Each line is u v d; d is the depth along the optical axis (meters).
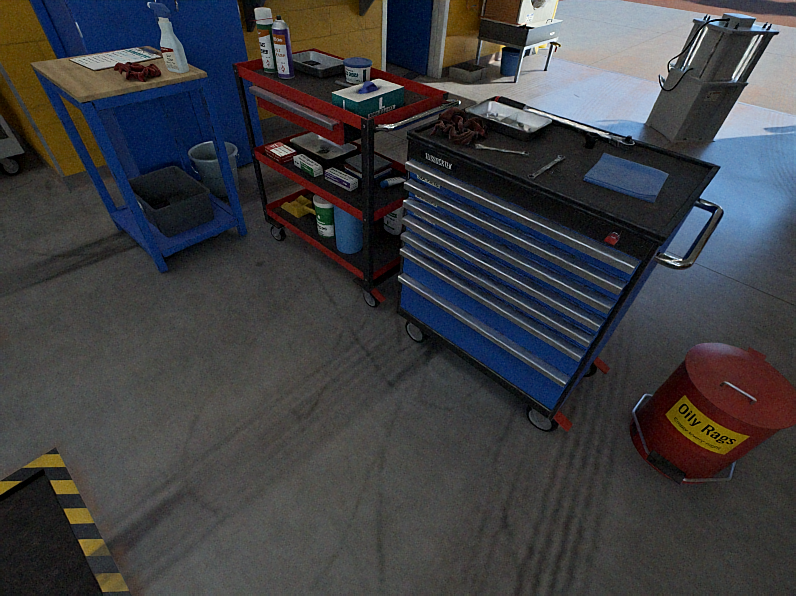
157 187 2.260
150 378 1.612
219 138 1.914
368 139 1.340
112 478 1.332
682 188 1.018
